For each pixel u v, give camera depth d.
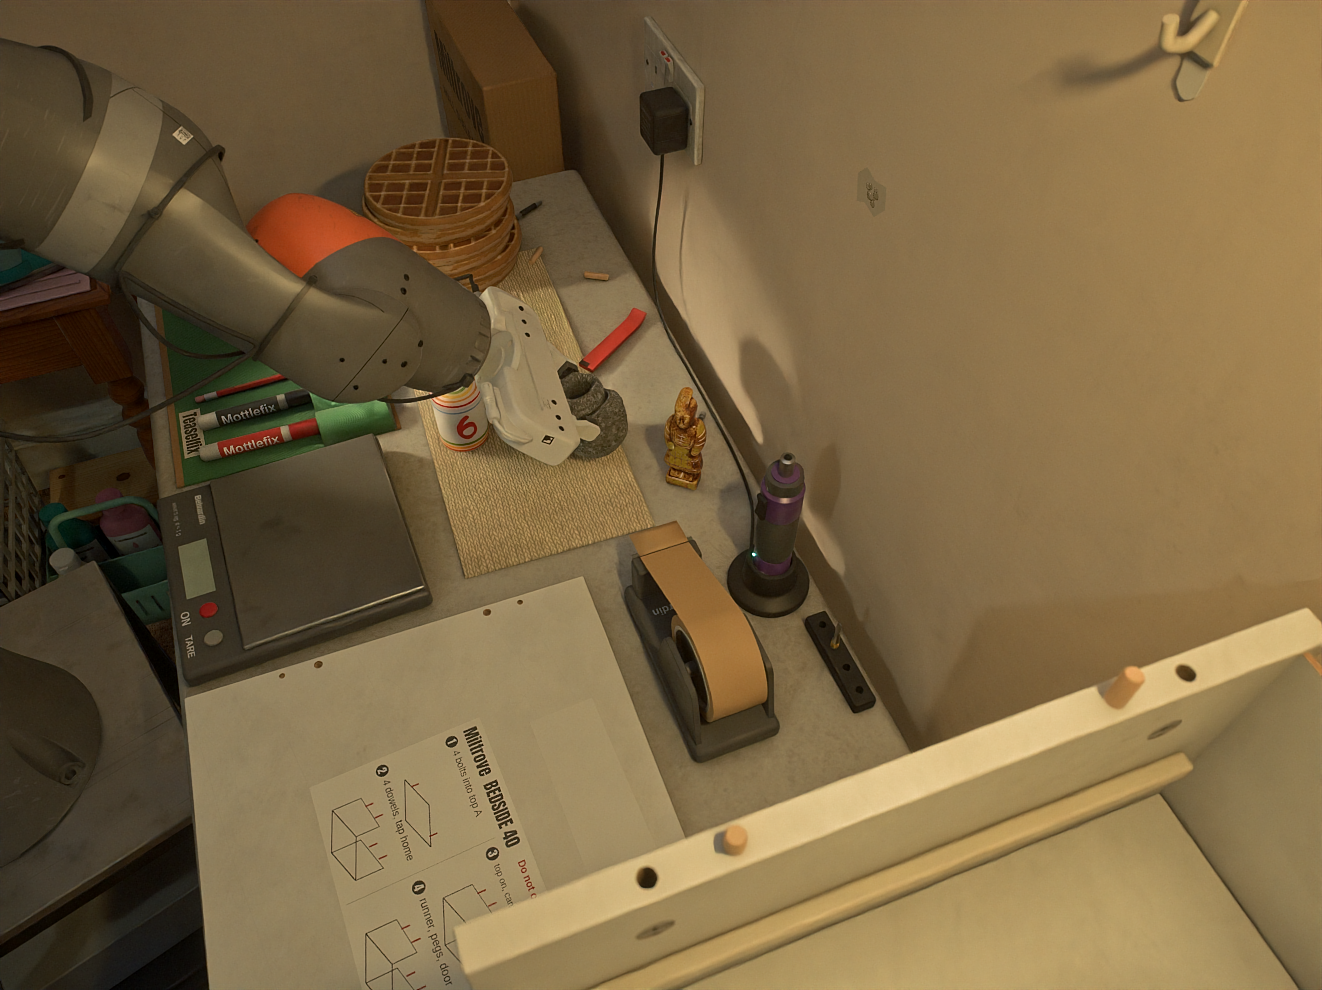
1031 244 0.579
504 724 0.876
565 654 0.919
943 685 0.850
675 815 0.827
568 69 1.415
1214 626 0.529
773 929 0.403
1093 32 0.491
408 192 1.185
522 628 0.936
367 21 1.574
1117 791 0.438
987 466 0.689
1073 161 0.528
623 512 1.035
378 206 1.168
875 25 0.665
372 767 0.851
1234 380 0.470
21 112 0.618
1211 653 0.394
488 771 0.849
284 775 0.848
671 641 0.849
